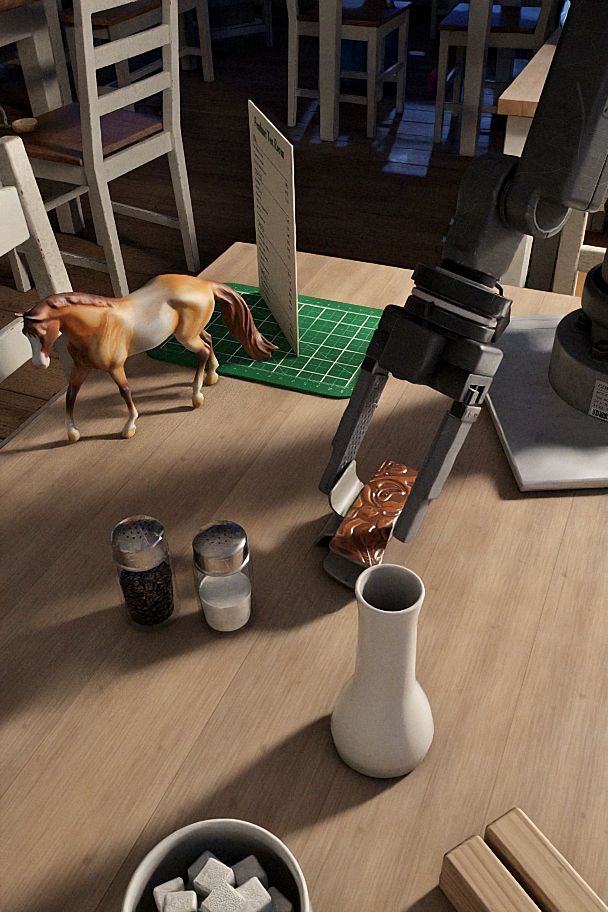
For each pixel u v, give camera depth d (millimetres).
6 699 553
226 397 819
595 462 711
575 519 674
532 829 443
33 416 1069
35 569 644
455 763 510
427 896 449
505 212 547
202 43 4348
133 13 3693
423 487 597
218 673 565
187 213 2603
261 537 666
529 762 509
